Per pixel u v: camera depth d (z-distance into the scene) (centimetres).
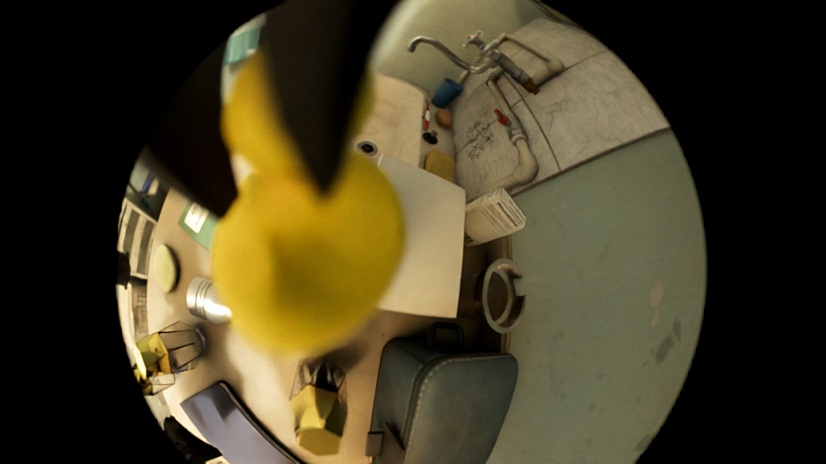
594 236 14.2
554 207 19.6
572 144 14.7
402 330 22.5
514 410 19.3
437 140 40.5
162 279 7.0
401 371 14.6
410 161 40.9
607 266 12.4
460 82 40.4
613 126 7.3
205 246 12.0
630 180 8.2
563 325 16.9
